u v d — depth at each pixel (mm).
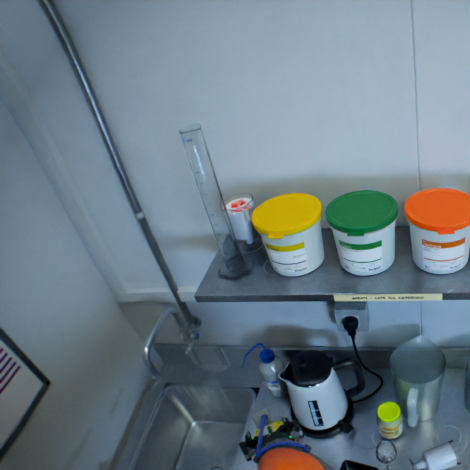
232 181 932
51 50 721
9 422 806
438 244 788
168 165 908
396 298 824
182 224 1022
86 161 902
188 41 714
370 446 1138
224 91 787
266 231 790
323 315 1212
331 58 736
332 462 1110
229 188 945
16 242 847
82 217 993
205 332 1305
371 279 851
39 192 909
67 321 1017
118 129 845
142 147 876
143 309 1255
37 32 699
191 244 1065
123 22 685
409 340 1260
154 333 1046
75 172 924
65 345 1006
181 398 1383
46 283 943
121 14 675
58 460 944
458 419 1176
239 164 902
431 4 654
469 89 758
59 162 885
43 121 826
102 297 1167
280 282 867
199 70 756
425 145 847
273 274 888
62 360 991
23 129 843
